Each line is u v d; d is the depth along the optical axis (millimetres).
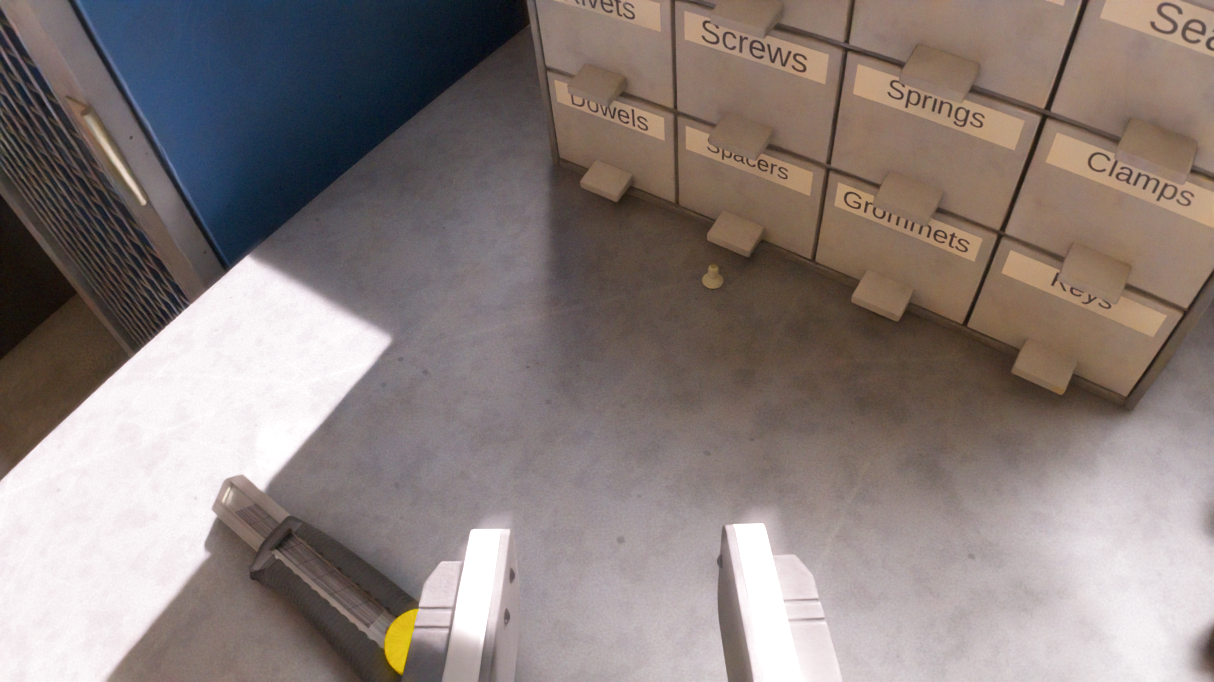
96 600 381
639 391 434
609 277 483
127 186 473
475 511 399
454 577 135
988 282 405
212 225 540
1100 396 412
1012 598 354
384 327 472
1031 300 396
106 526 406
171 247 536
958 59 330
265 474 419
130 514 409
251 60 510
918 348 438
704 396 430
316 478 416
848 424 414
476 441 423
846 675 341
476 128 576
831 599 361
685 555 379
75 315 1749
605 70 456
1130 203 328
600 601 368
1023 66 316
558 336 460
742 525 140
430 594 132
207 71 487
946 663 340
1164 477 382
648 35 421
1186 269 332
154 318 829
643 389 435
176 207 512
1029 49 309
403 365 455
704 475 402
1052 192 348
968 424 408
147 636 369
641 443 416
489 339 462
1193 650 331
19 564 395
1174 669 328
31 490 422
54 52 408
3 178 798
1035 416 408
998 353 433
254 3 493
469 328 468
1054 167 339
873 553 372
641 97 456
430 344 463
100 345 1689
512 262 496
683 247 493
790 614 127
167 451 431
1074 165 332
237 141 528
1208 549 358
